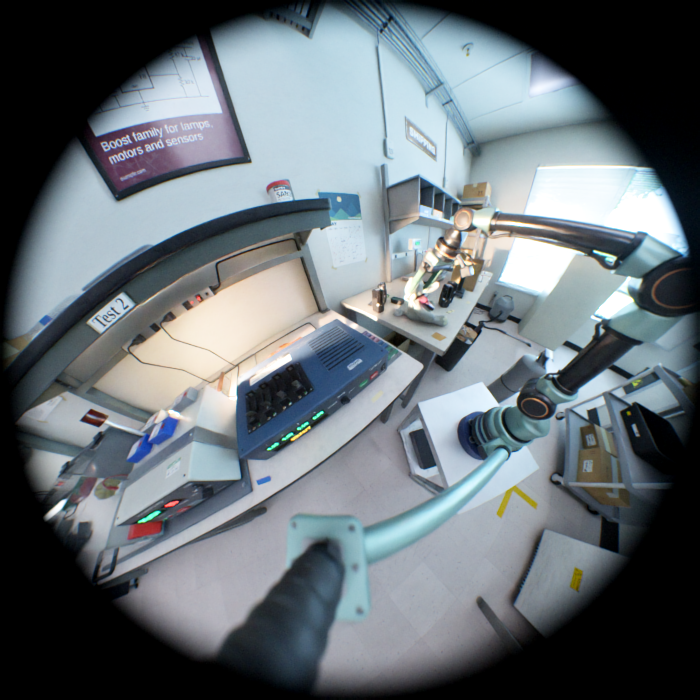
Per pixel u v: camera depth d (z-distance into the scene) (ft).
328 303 2.816
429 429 1.292
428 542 1.208
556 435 1.510
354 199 1.786
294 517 0.183
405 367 1.307
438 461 1.048
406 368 1.296
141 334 0.731
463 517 1.348
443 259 0.783
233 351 1.964
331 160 1.174
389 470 2.462
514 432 0.576
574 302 1.939
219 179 0.686
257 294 1.815
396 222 2.211
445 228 3.689
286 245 1.685
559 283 2.187
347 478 2.469
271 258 1.661
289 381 1.010
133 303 0.376
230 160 0.608
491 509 1.247
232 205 0.949
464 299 2.182
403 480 2.234
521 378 1.845
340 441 0.900
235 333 1.859
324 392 0.898
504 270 4.389
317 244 1.967
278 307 2.166
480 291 2.395
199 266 0.613
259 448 0.664
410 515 0.227
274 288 1.948
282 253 1.720
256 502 0.575
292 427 0.777
